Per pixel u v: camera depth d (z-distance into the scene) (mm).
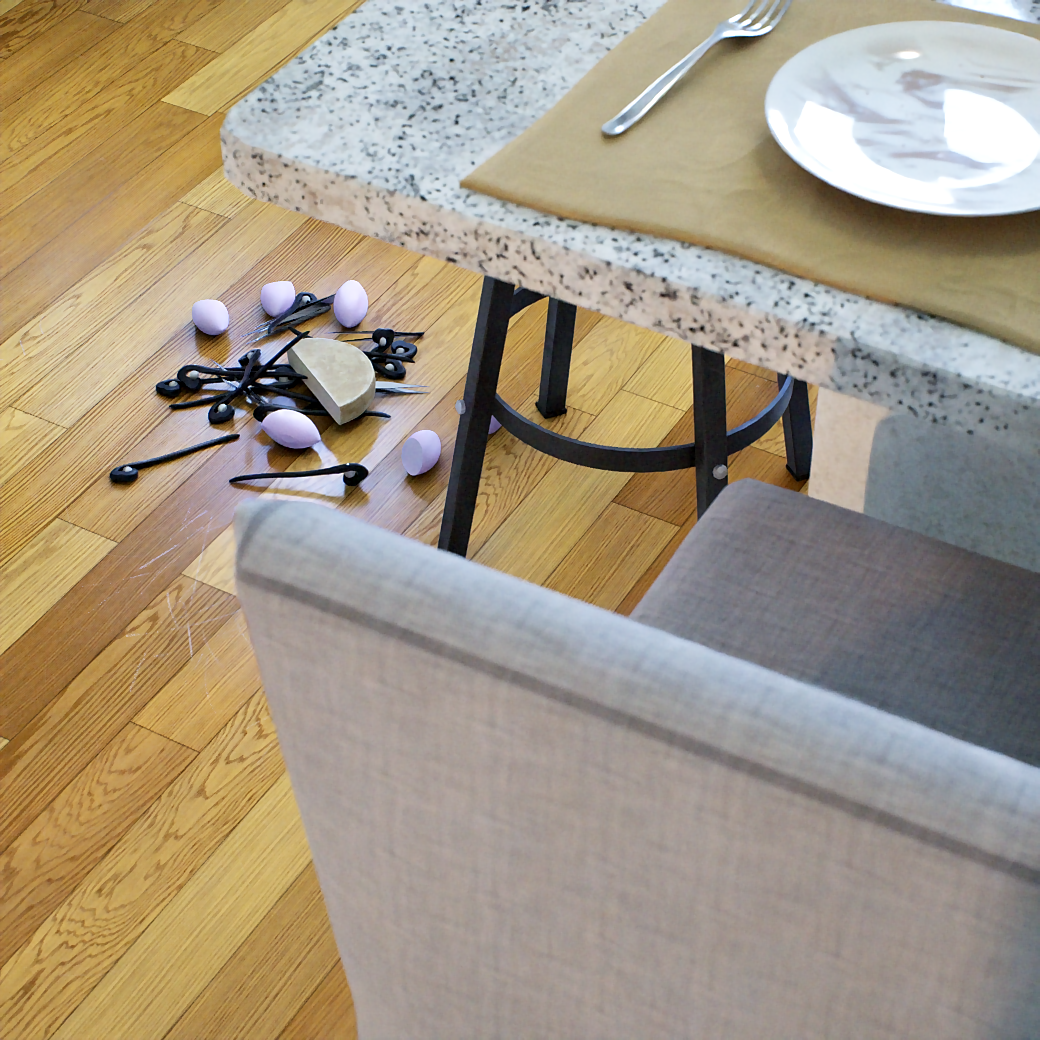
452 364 2630
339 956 1995
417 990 1038
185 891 2051
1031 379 1115
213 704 2225
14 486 2472
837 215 1218
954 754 834
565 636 879
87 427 2547
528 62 1344
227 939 2010
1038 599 1373
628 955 941
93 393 2593
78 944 2006
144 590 2347
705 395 2113
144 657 2274
